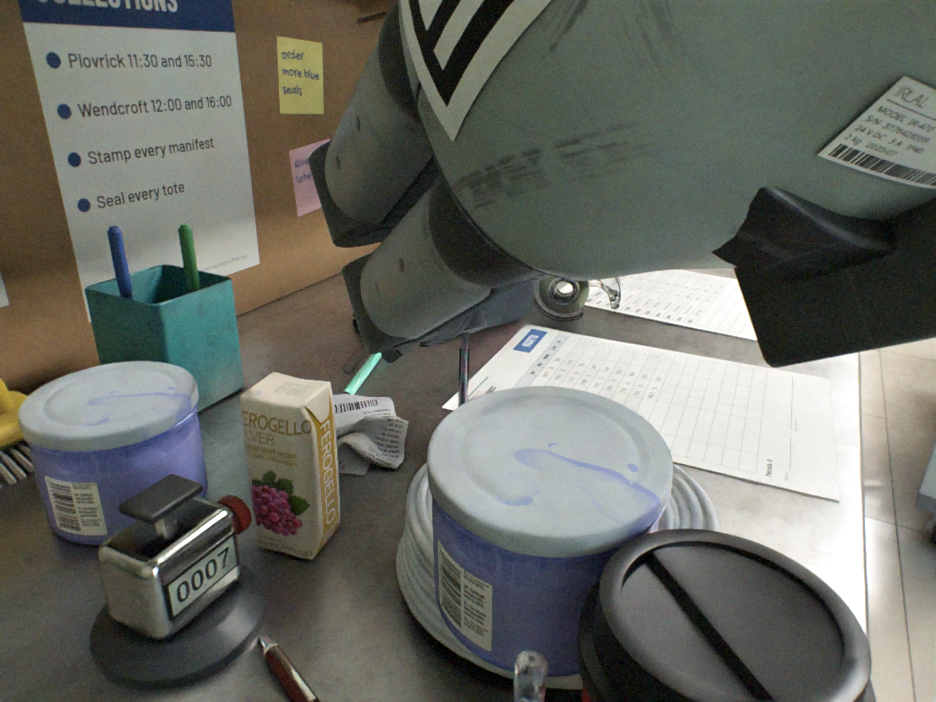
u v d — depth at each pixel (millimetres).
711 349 713
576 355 687
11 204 530
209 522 343
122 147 601
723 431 556
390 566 406
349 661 344
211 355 564
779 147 63
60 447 387
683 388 625
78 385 438
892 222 74
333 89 833
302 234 835
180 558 327
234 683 331
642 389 621
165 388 436
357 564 407
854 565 418
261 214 766
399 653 349
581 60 59
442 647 353
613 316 794
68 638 354
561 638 263
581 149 64
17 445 481
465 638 283
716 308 822
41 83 532
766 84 57
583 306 823
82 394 427
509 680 335
